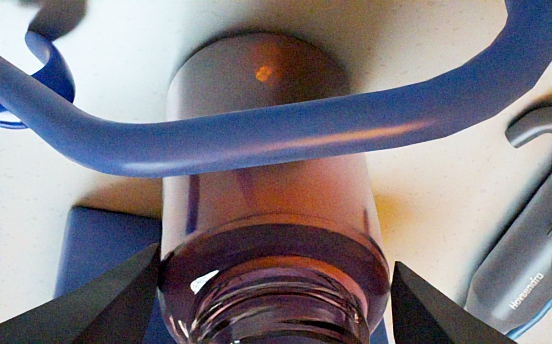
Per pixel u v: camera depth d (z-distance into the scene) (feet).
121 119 0.998
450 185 1.103
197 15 0.914
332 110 0.285
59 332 0.559
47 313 0.589
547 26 0.300
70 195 1.070
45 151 1.022
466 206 1.130
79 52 0.935
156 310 0.993
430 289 0.695
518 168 1.092
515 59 0.289
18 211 1.082
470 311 1.183
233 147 0.290
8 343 0.537
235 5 0.910
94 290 0.638
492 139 1.057
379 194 1.105
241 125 0.289
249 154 0.290
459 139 1.053
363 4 0.919
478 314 1.167
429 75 0.987
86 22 0.911
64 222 1.100
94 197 1.075
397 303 0.733
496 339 0.602
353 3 0.918
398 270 0.740
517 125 1.022
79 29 0.916
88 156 0.303
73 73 0.952
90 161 0.304
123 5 0.900
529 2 0.309
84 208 1.080
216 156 0.291
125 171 0.300
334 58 0.962
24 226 1.100
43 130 0.317
